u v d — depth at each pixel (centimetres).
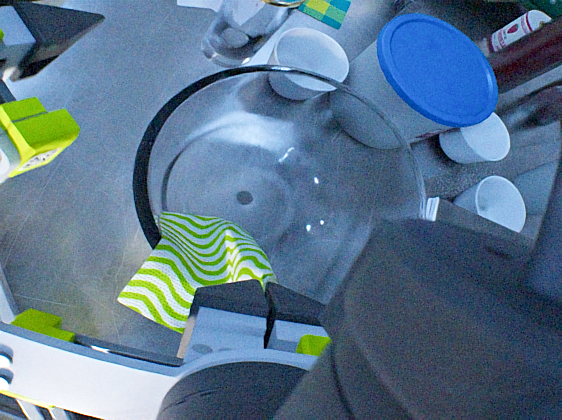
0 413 73.6
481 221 41.3
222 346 12.5
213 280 28.0
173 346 34.3
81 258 34.9
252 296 15.9
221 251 30.0
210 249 30.8
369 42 60.1
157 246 27.2
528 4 70.8
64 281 33.5
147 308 25.5
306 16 57.7
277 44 45.7
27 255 33.3
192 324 14.4
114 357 11.0
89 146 39.5
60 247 34.7
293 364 10.8
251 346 12.8
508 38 68.3
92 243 35.9
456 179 55.1
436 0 71.7
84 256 35.1
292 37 48.6
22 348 10.6
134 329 33.8
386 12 64.7
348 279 6.0
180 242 30.3
